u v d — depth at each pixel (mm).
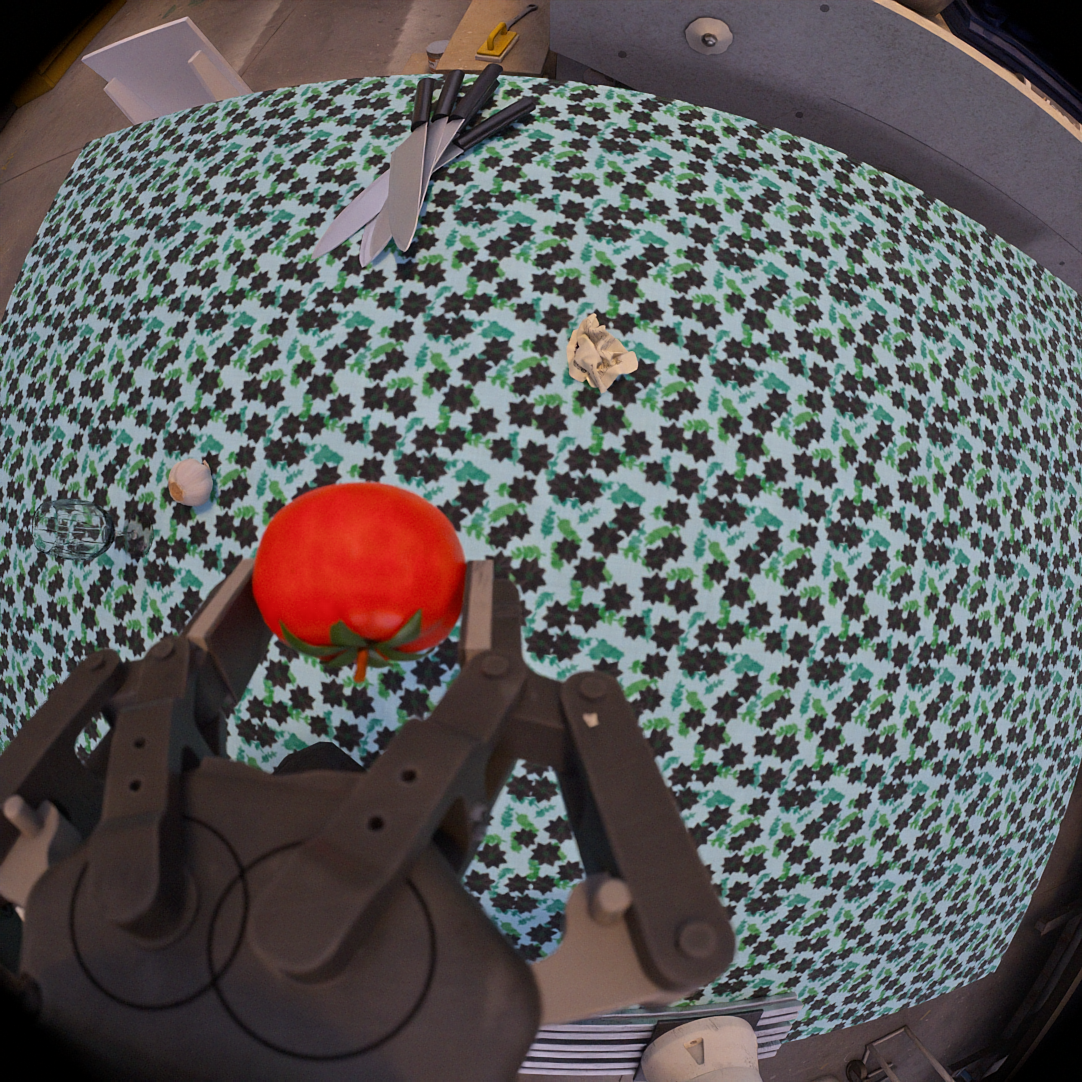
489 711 83
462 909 53
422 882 55
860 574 452
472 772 73
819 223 465
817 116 534
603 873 64
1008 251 484
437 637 123
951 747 452
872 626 451
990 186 505
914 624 453
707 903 53
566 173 454
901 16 293
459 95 453
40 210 1236
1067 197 419
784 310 458
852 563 452
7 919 60
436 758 68
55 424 421
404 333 441
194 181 437
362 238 442
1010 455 468
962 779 452
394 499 110
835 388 457
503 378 444
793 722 445
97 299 427
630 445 446
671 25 437
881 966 441
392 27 1326
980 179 503
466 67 825
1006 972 1310
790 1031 433
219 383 432
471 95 416
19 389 418
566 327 447
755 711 443
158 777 55
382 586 102
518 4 840
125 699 78
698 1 385
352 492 107
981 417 467
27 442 418
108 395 426
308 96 446
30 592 413
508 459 441
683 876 57
